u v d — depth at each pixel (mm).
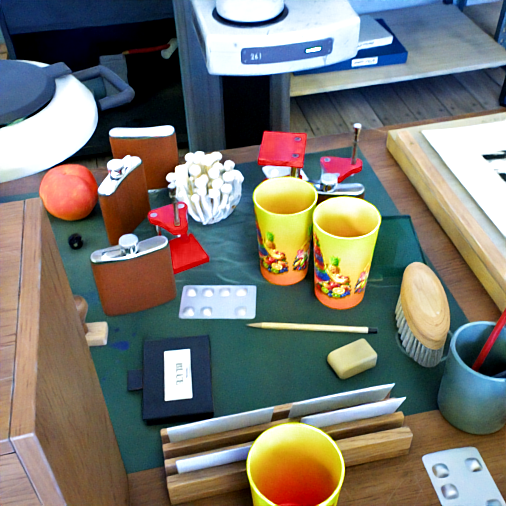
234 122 1657
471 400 658
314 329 804
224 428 657
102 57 2398
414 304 752
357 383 747
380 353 778
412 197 1000
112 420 721
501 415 670
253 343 795
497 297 824
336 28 1253
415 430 701
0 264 376
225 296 853
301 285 866
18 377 316
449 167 990
